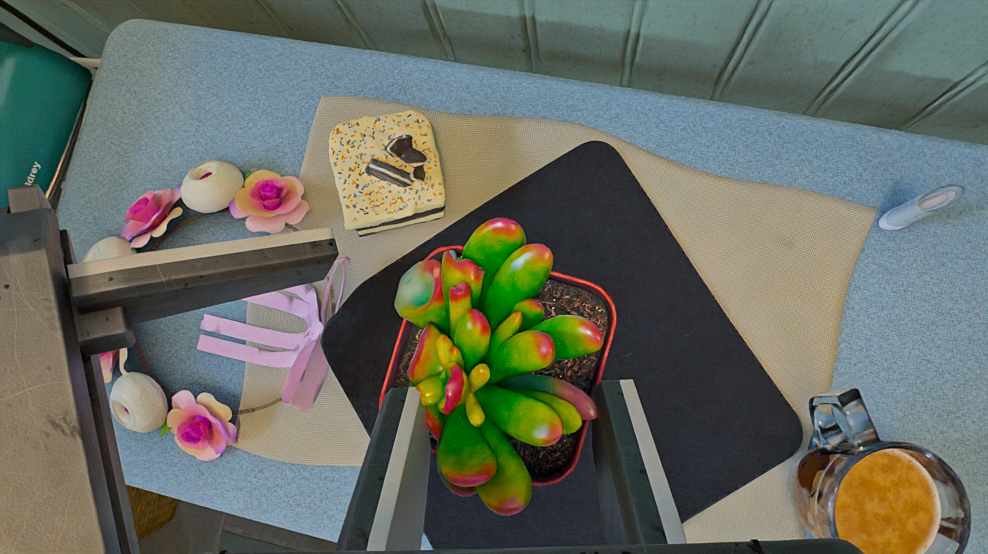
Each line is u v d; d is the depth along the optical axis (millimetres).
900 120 575
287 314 520
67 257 166
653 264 489
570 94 518
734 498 462
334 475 499
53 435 125
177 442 507
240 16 651
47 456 124
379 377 502
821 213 482
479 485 140
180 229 542
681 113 505
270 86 550
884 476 390
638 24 516
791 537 454
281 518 499
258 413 512
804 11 450
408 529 130
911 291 467
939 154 478
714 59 542
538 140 516
